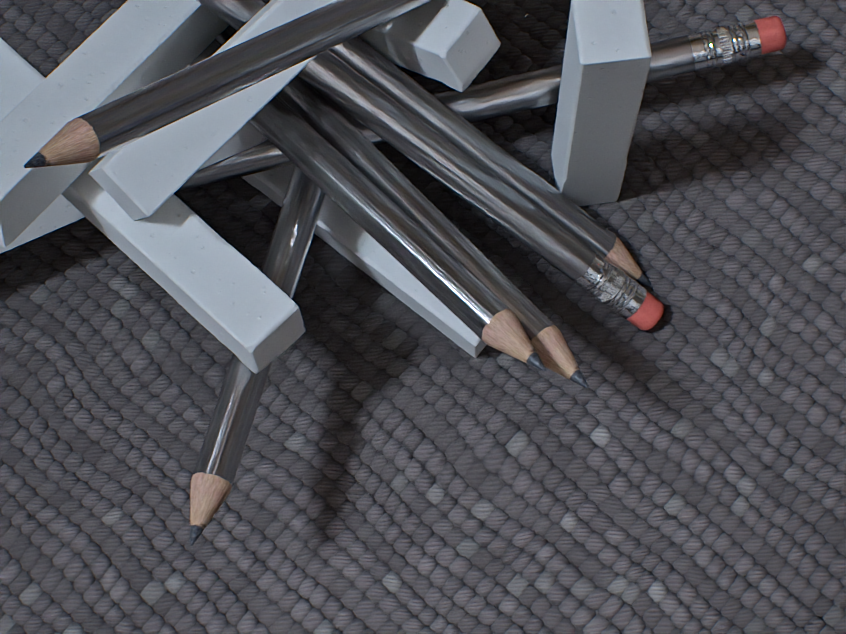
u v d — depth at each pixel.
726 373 0.449
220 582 0.439
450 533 0.441
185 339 0.451
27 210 0.396
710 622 0.436
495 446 0.445
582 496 0.443
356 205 0.406
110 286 0.454
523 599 0.438
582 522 0.442
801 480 0.443
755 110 0.462
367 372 0.449
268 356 0.404
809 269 0.454
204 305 0.400
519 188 0.439
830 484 0.443
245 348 0.397
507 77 0.442
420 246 0.398
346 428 0.447
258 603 0.438
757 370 0.449
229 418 0.403
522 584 0.439
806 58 0.465
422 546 0.441
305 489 0.444
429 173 0.433
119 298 0.454
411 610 0.438
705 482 0.443
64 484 0.444
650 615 0.437
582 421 0.446
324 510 0.443
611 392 0.448
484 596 0.438
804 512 0.442
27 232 0.432
